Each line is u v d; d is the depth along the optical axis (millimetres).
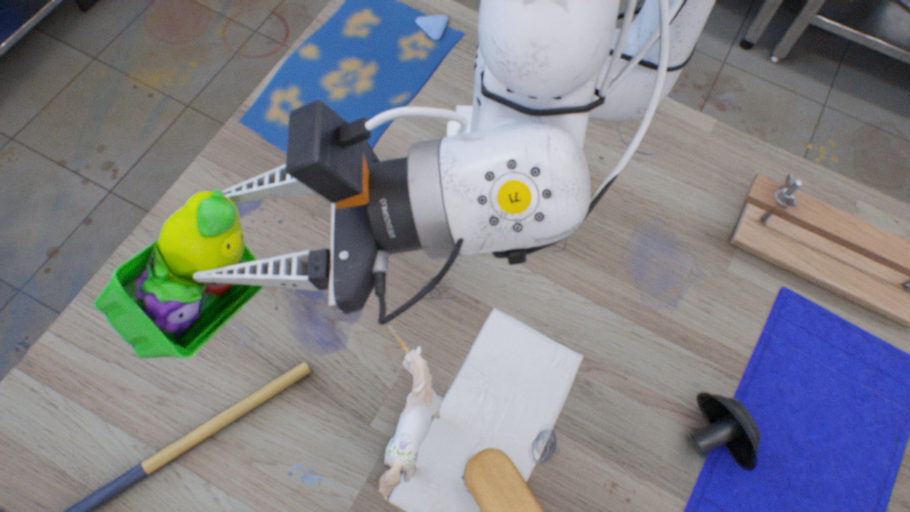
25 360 726
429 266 802
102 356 733
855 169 1882
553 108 459
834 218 785
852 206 875
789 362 779
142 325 462
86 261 1624
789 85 1993
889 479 731
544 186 400
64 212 1674
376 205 425
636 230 840
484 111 480
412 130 881
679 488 714
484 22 395
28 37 1886
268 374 736
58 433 697
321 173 376
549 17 371
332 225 454
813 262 819
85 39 1896
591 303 795
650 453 727
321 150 371
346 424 719
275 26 1961
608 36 394
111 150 1755
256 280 451
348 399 730
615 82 472
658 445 731
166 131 1790
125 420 707
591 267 815
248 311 764
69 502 671
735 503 710
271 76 902
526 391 744
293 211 820
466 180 406
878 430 753
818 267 817
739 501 711
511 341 767
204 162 841
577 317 787
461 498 694
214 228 455
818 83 2003
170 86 1850
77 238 1647
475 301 787
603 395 750
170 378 728
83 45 1887
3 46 1702
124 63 1871
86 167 1730
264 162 846
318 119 377
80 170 1725
